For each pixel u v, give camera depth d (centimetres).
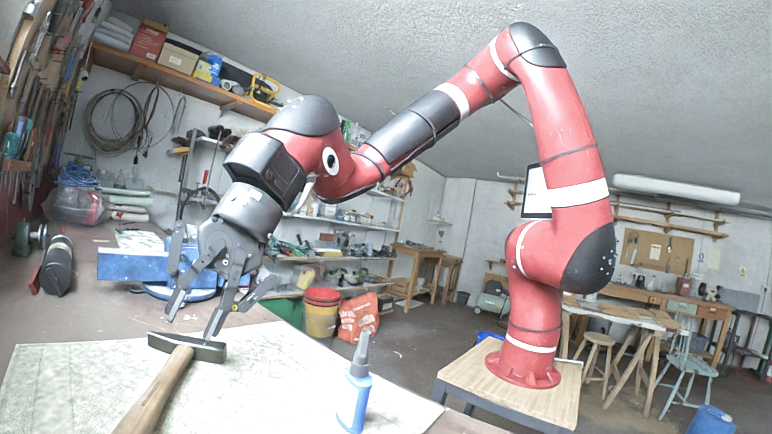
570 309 171.1
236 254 28.7
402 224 396.6
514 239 57.9
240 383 27.6
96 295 35.3
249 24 134.4
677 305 223.9
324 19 129.4
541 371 56.2
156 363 25.5
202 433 18.4
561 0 83.5
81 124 108.0
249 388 27.2
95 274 42.9
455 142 298.6
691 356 135.5
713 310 193.6
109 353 23.2
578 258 39.9
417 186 414.9
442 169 442.8
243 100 166.4
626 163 217.2
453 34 126.9
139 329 31.5
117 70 115.9
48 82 46.6
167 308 24.0
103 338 25.7
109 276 37.3
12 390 11.1
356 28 135.2
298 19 130.2
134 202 112.2
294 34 144.7
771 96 59.8
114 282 43.1
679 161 167.9
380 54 158.1
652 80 101.5
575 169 37.6
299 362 36.0
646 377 147.4
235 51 165.4
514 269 59.3
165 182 159.1
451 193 487.0
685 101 101.1
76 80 77.6
